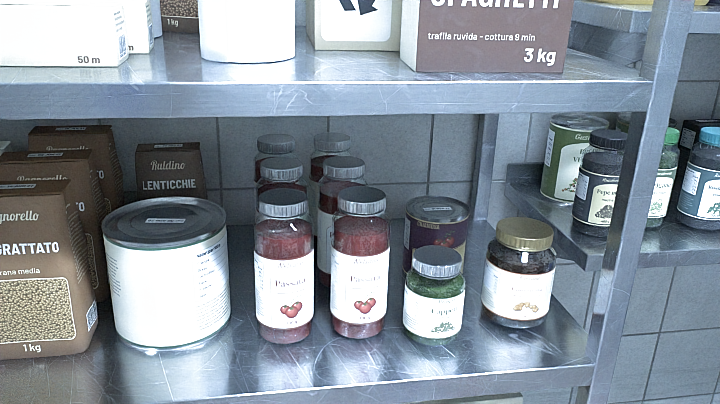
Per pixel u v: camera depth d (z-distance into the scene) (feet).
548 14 2.182
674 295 4.715
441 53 2.187
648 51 2.215
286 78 2.027
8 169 2.701
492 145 3.873
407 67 2.296
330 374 2.524
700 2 3.111
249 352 2.646
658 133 2.273
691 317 4.826
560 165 3.657
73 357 2.577
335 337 2.768
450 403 2.900
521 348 2.733
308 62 2.333
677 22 2.125
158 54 2.401
